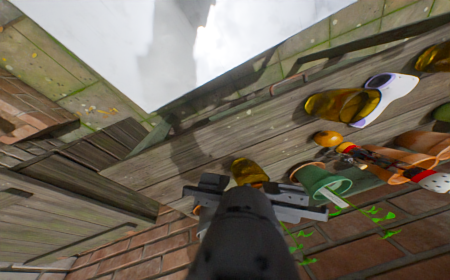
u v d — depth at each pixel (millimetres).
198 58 192
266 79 984
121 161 290
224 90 976
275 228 81
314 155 397
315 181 343
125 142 713
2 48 652
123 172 299
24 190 322
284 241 75
